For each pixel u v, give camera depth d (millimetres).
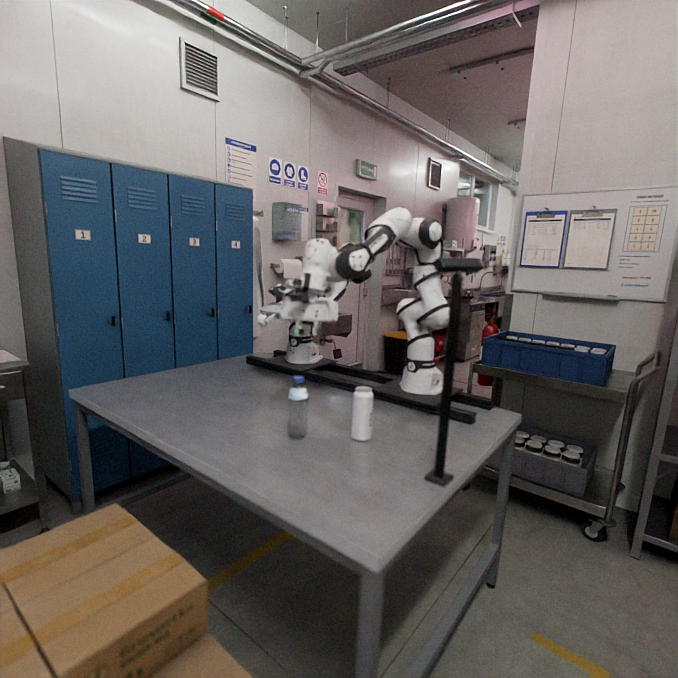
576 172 2389
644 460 2364
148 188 2195
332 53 3092
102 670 823
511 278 2685
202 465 1183
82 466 1796
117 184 2074
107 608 905
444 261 970
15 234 2155
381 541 879
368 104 4109
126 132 2535
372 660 902
